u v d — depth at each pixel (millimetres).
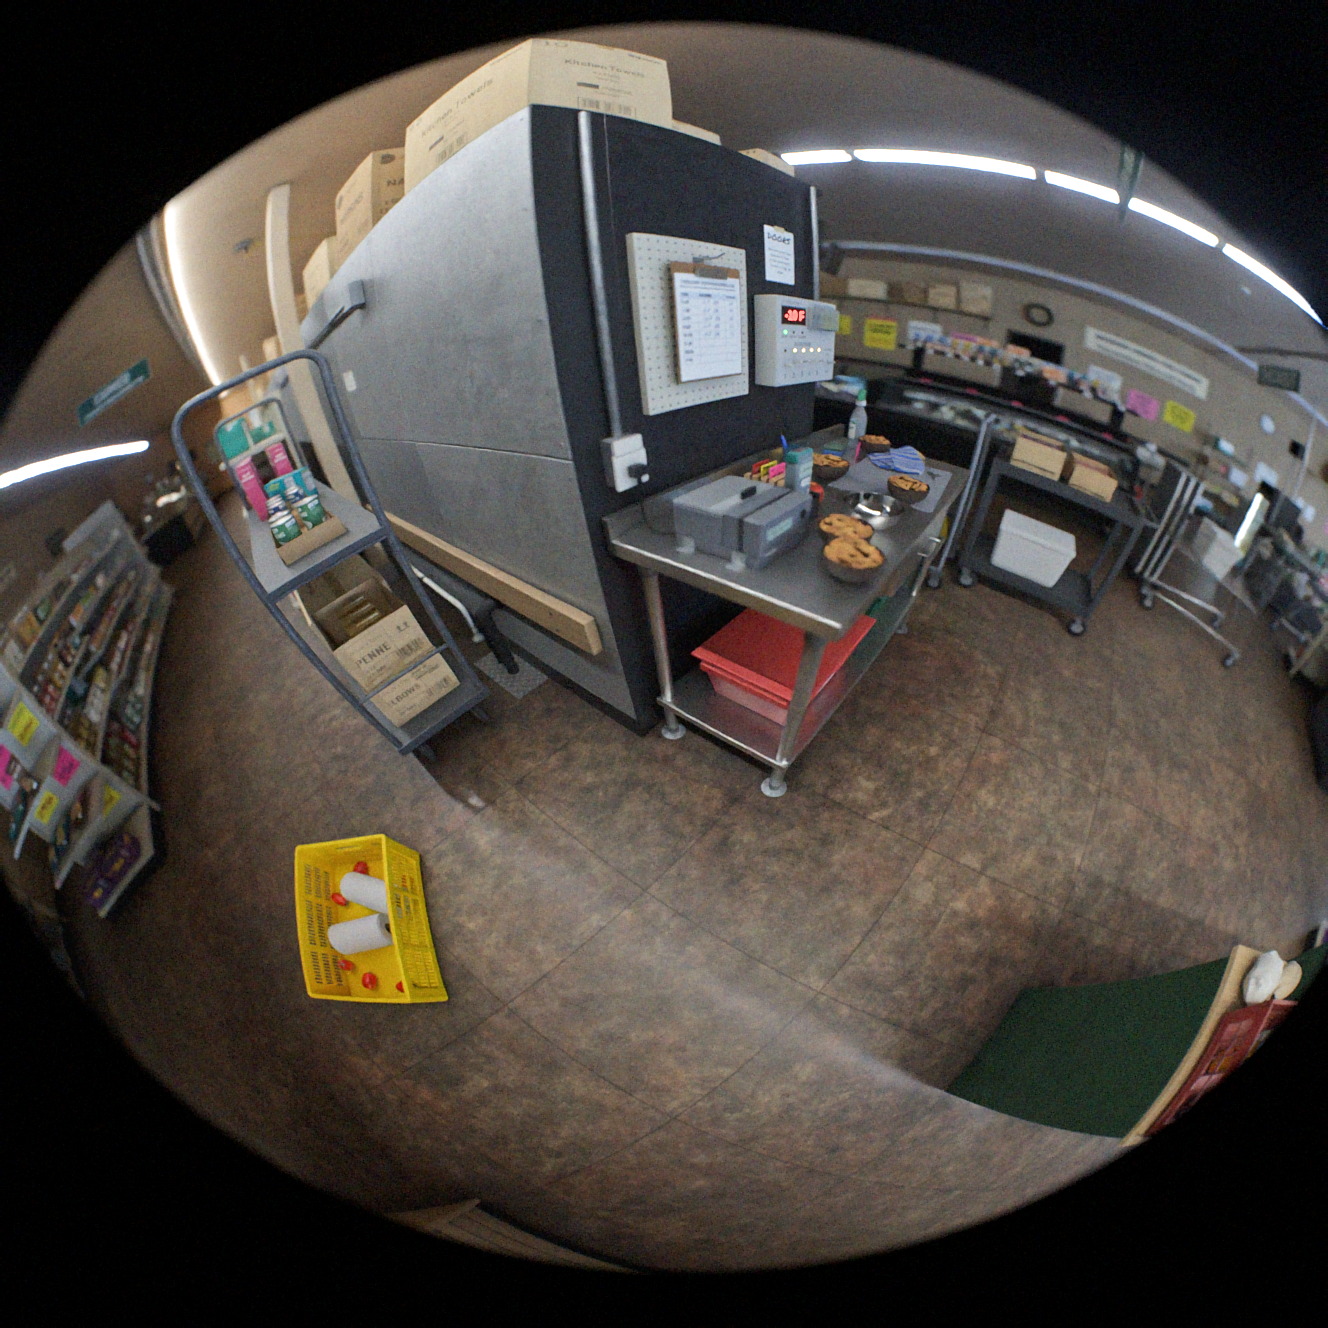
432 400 932
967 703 1610
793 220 702
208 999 466
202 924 756
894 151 813
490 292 549
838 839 1248
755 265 752
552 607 1186
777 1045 753
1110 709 1489
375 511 893
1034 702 1576
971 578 2123
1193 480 1504
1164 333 2322
